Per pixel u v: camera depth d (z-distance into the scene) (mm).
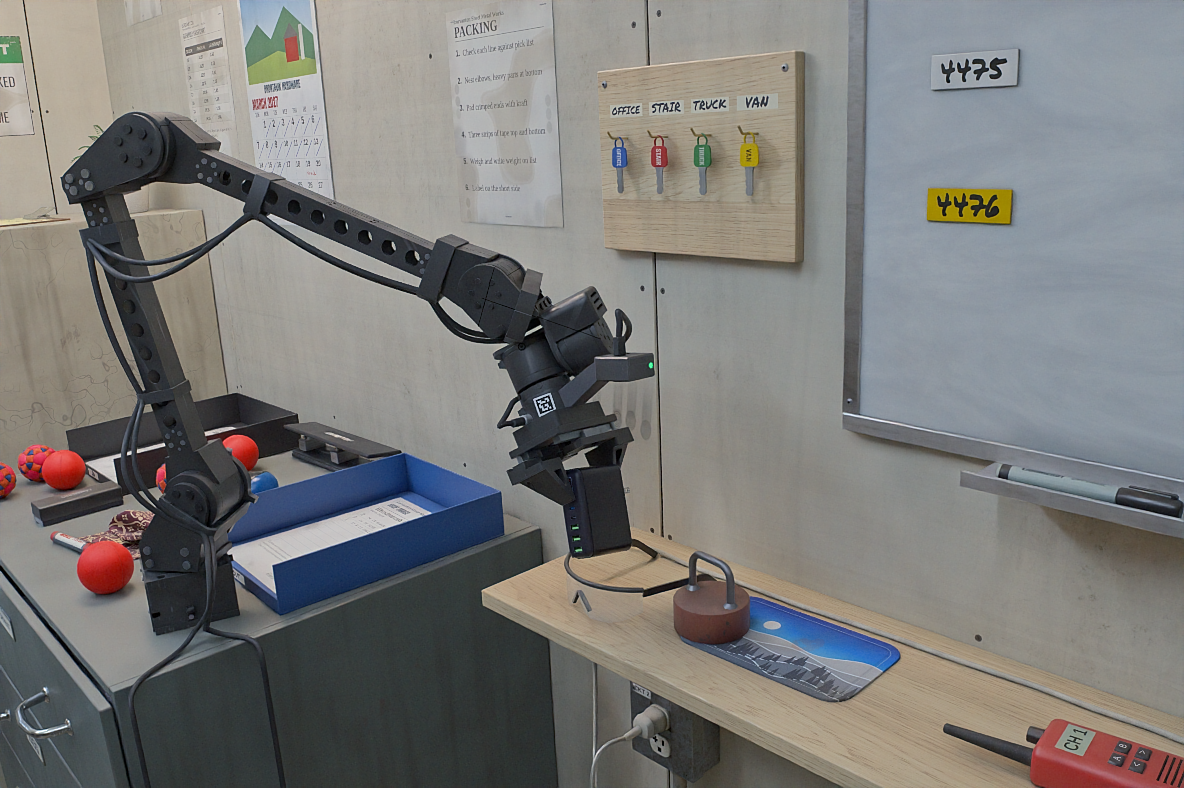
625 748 1344
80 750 1115
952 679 859
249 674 1096
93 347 1908
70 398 1892
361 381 1671
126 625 1132
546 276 1256
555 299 1253
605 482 981
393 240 989
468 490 1395
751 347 1036
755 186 969
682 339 1106
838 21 882
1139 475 757
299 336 1809
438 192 1391
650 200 1076
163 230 1966
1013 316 809
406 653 1245
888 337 900
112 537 1359
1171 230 707
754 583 1063
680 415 1134
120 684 1004
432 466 1459
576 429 967
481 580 1313
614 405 1213
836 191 921
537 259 1262
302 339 1802
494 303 972
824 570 1027
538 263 1263
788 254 957
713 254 1027
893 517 951
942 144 823
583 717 1401
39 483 1649
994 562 881
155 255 1963
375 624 1205
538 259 1261
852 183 890
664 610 1012
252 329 1958
